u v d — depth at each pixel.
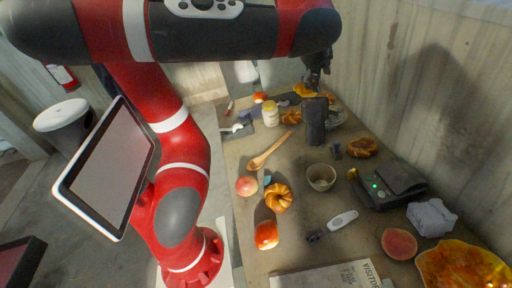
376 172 0.782
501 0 0.466
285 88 1.412
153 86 0.534
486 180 0.576
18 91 2.404
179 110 0.597
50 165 2.536
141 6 0.311
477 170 0.592
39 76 2.362
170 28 0.316
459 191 0.664
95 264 1.588
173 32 0.318
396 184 0.717
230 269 0.724
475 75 0.529
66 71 2.270
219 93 2.926
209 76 2.760
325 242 0.708
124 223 0.436
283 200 0.807
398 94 0.790
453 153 0.646
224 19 0.332
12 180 2.459
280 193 0.843
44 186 2.293
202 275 0.703
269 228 0.717
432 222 0.620
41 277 1.589
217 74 2.767
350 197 0.803
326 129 1.078
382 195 0.714
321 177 0.871
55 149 2.756
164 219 0.508
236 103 1.386
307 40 0.377
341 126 1.075
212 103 2.887
